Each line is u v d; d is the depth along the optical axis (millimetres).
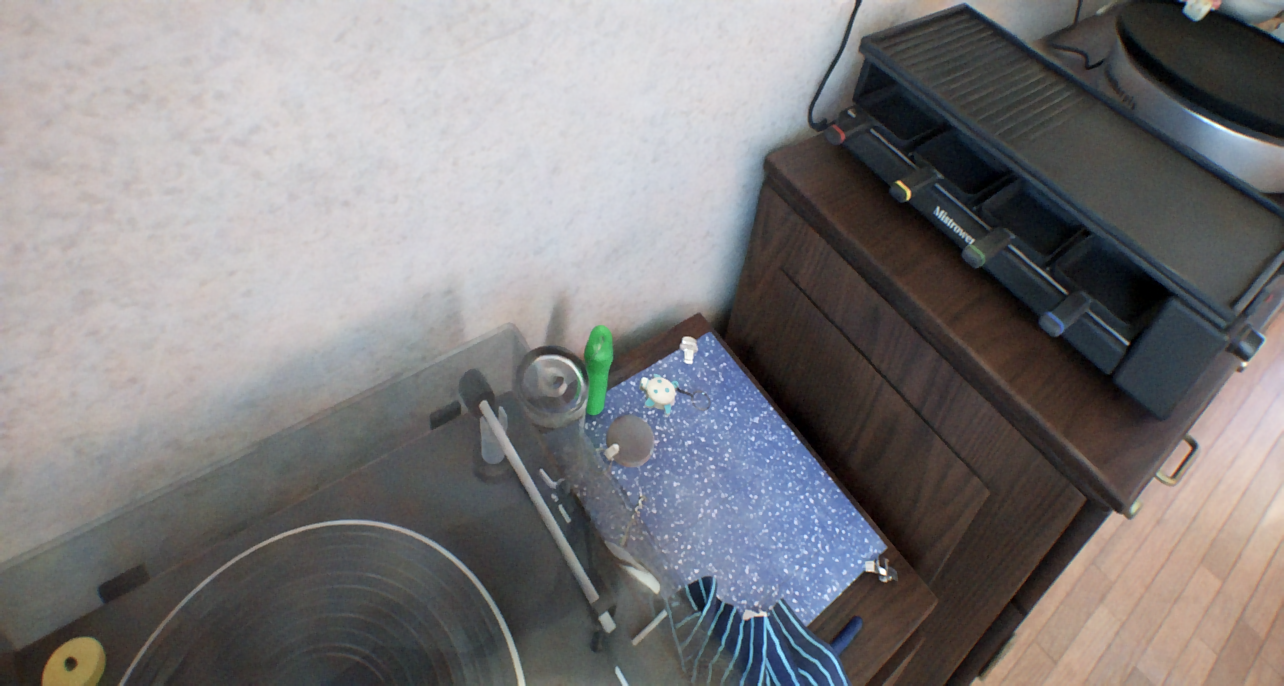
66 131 440
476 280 733
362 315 662
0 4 391
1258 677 1653
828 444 944
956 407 773
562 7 630
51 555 581
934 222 836
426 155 618
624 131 761
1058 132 794
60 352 505
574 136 719
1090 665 1606
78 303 496
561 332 870
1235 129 968
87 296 497
